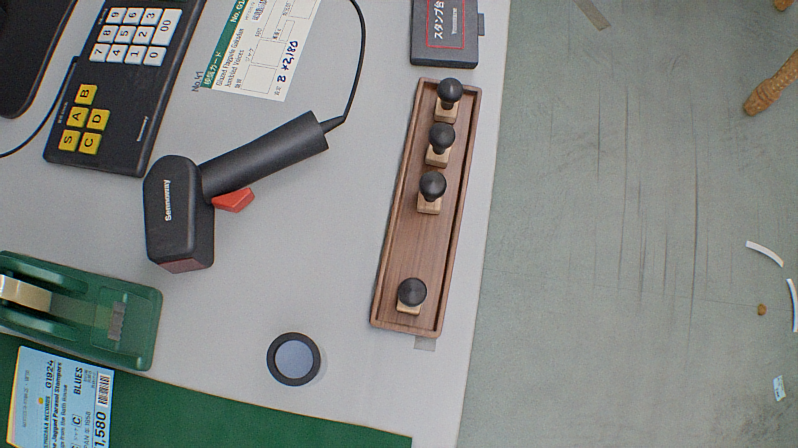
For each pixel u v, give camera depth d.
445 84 0.510
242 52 0.579
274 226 0.534
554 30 1.445
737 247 1.310
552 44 1.433
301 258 0.528
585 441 1.190
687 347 1.245
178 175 0.475
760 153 1.379
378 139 0.558
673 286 1.282
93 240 0.526
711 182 1.351
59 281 0.453
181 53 0.561
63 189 0.538
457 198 0.539
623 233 1.311
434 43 0.568
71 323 0.475
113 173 0.544
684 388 1.221
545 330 1.252
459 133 0.556
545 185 1.335
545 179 1.339
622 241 1.306
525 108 1.383
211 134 0.556
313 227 0.535
